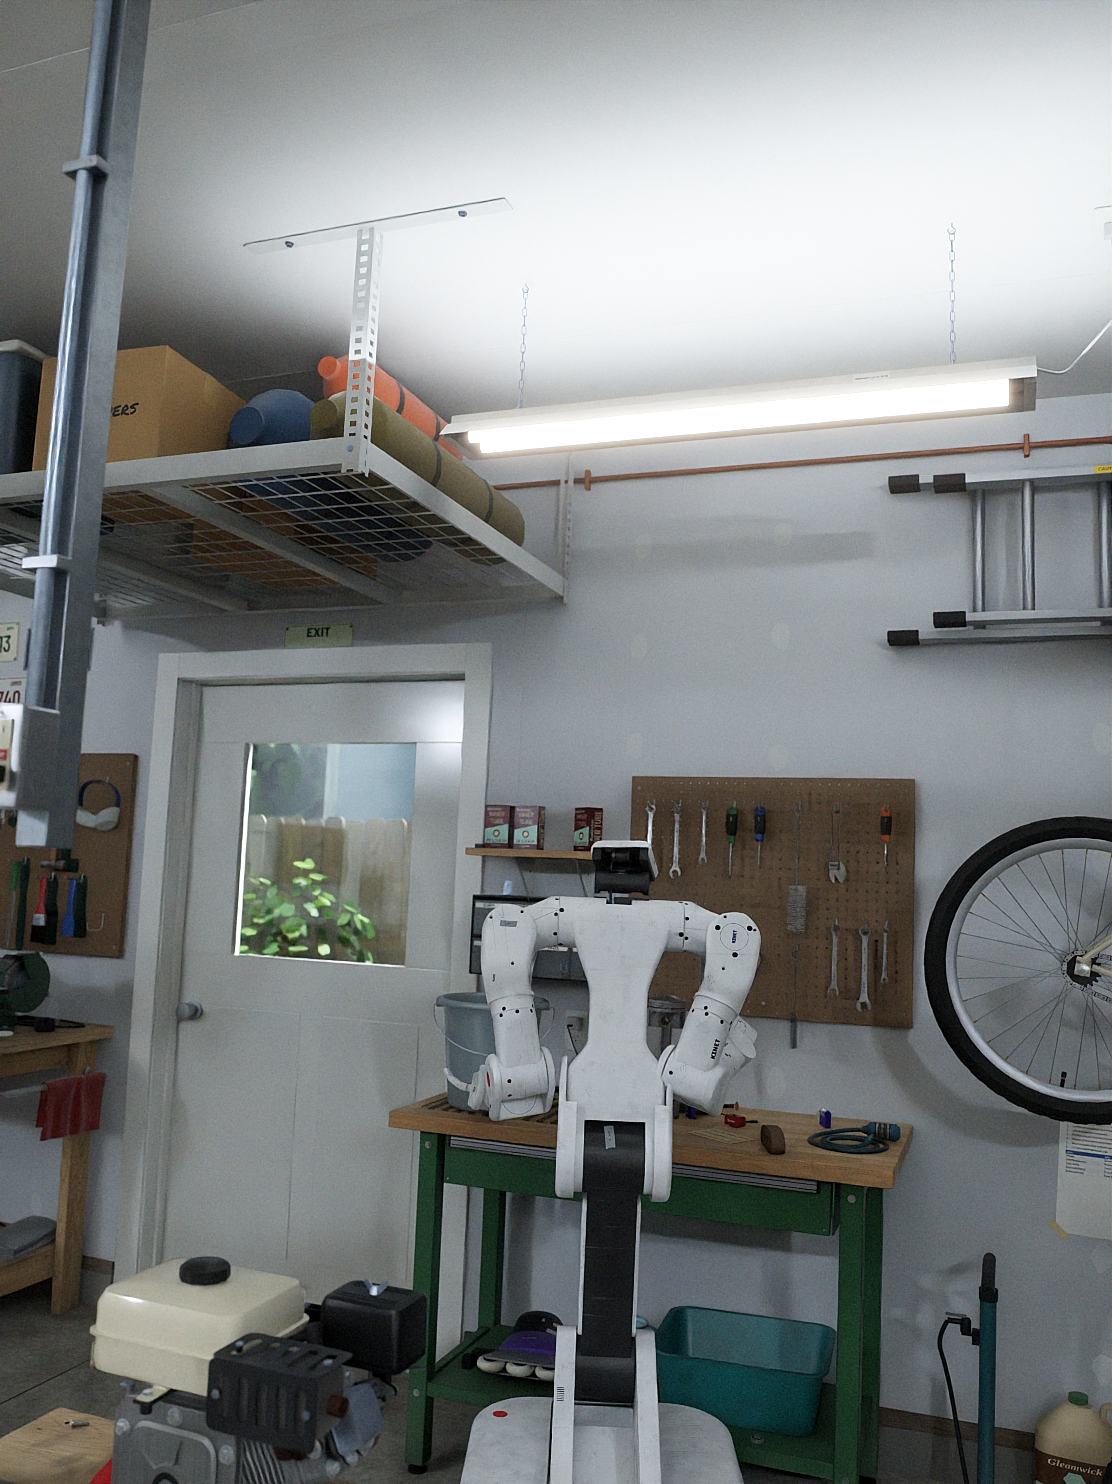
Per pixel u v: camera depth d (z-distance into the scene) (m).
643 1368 2.262
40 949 4.066
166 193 2.339
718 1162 2.652
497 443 2.650
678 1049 2.318
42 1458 1.704
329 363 2.750
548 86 1.976
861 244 2.429
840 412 2.388
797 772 3.262
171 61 1.941
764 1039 3.208
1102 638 3.018
